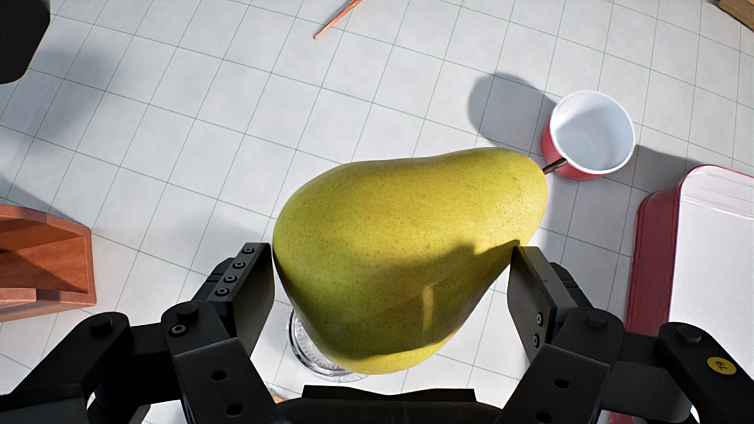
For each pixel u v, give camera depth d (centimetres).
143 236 37.5
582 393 7.0
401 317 11.5
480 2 43.0
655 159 39.7
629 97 41.0
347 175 12.9
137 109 40.0
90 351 8.7
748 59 42.4
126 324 9.6
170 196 38.3
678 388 8.9
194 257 37.2
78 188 38.3
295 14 42.4
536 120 40.3
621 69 41.7
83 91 40.4
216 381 7.3
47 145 39.2
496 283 37.1
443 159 14.3
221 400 6.9
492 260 13.3
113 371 9.4
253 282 12.5
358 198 12.0
